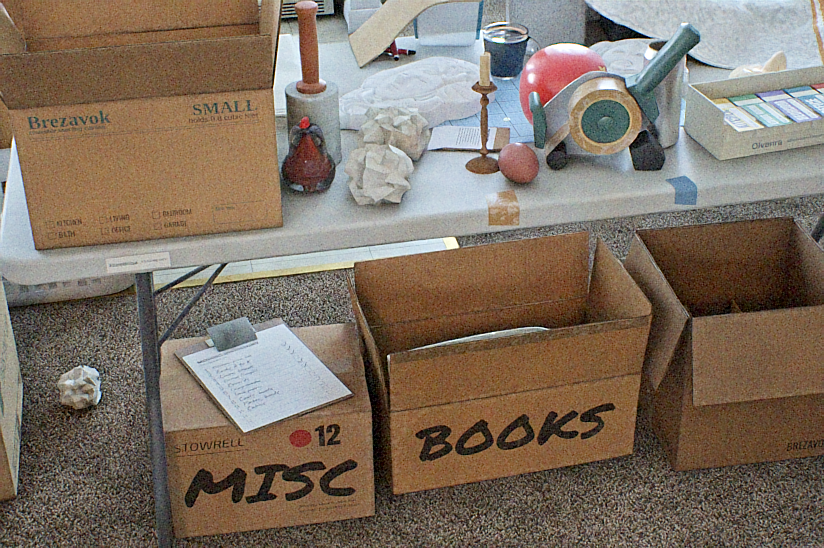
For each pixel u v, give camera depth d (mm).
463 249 2672
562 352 2447
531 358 2437
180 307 3160
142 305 2128
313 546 2428
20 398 2800
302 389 2416
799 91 2182
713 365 2429
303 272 3283
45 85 1731
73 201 1858
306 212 1975
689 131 2179
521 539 2437
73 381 2791
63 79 1724
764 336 2429
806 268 2689
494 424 2513
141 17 2018
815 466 2600
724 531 2443
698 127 2146
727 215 3511
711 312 2823
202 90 1801
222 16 2037
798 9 2592
